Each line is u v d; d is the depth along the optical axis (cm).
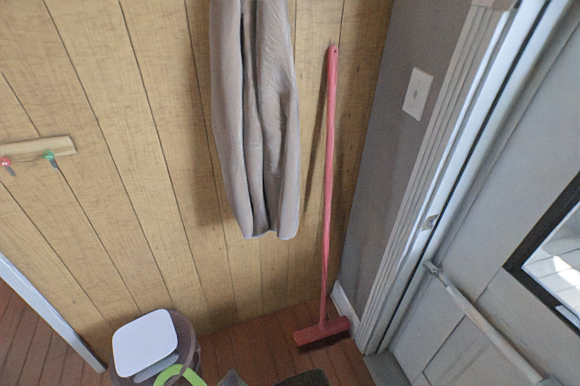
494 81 61.0
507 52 57.5
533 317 74.2
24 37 60.5
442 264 99.3
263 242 121.7
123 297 115.3
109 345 130.9
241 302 143.4
